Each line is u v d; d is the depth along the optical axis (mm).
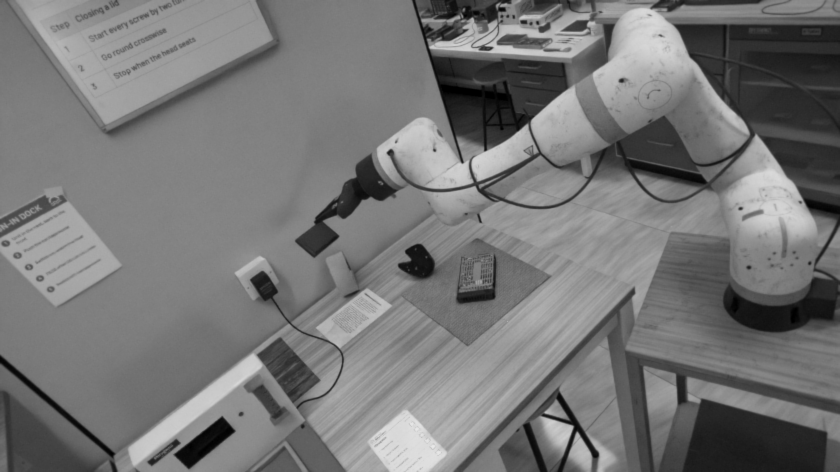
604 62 2946
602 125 883
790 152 2586
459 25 3565
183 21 1103
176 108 1156
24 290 1089
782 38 2050
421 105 1548
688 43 2334
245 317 1412
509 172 978
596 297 1205
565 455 1652
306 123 1348
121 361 1251
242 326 1415
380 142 1501
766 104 2521
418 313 1347
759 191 1019
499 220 3077
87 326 1183
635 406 1243
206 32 1135
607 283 1228
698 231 2517
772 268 980
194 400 1044
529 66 2941
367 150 1483
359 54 1379
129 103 1090
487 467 1130
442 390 1137
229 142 1246
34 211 1055
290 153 1347
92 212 1120
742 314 1085
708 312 1143
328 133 1394
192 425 1008
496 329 1224
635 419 1277
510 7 3283
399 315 1364
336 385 1244
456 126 4234
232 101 1222
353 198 1155
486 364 1154
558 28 3041
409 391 1163
